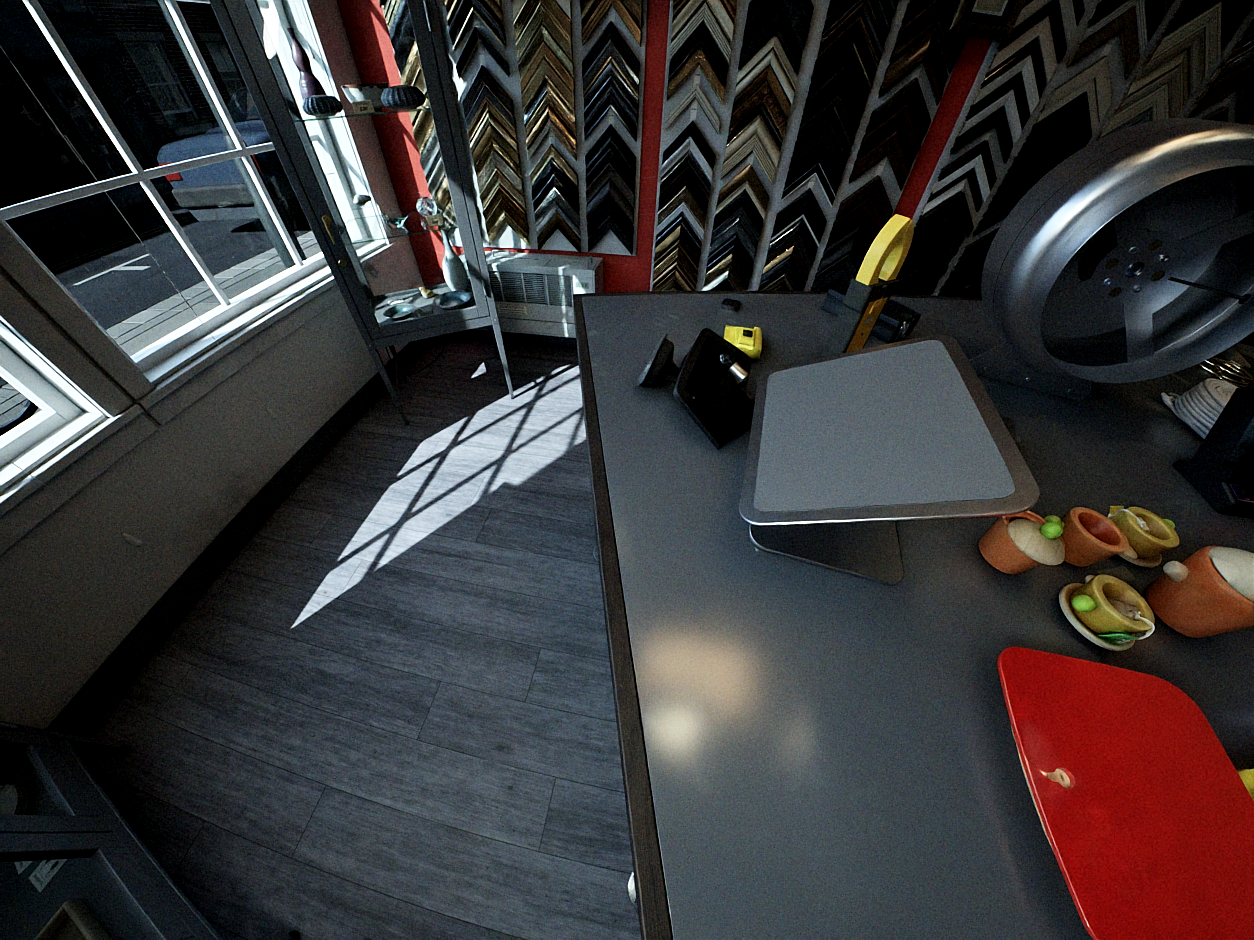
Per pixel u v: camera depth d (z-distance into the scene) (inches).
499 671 42.29
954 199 52.46
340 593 47.70
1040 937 6.95
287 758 35.42
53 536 31.47
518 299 78.27
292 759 35.40
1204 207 14.16
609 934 28.24
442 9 47.74
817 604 12.49
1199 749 7.78
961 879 7.75
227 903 27.75
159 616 41.44
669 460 16.80
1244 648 11.05
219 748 35.44
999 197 51.68
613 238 69.07
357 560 50.98
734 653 11.44
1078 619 11.57
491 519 56.10
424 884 29.88
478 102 55.44
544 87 53.10
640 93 52.30
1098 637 11.07
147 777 33.10
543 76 51.88
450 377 80.15
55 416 32.38
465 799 34.25
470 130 58.51
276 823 31.85
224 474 47.80
